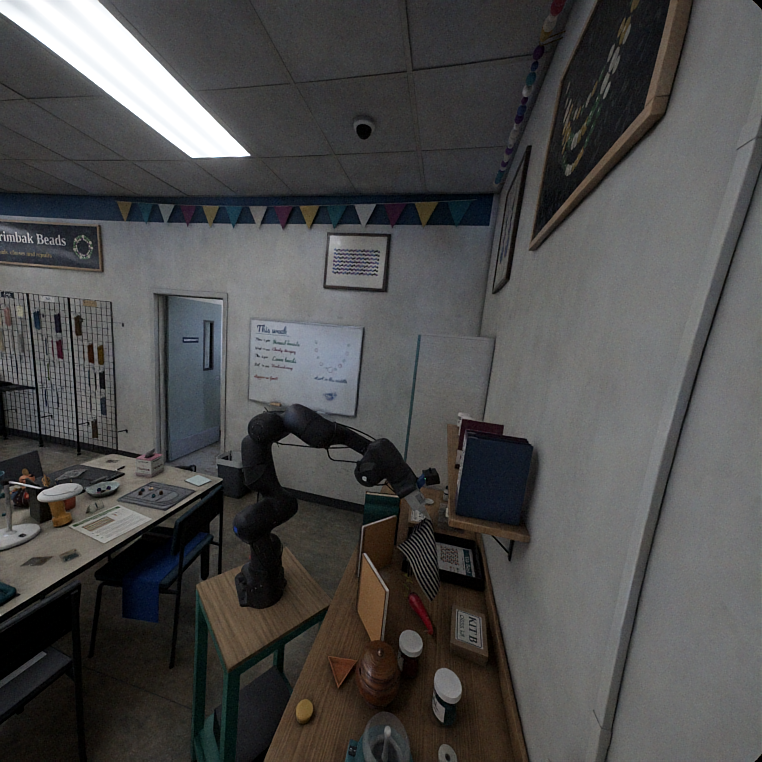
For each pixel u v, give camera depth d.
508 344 1.432
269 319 3.162
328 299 3.003
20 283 3.929
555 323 0.842
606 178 0.663
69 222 3.626
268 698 1.330
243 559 2.421
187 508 3.007
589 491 0.555
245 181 2.742
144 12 1.370
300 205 2.948
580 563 0.556
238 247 3.159
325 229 2.921
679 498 0.364
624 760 0.412
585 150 0.762
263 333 3.204
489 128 1.815
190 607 1.980
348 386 3.057
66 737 1.372
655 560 0.388
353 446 1.166
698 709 0.320
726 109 0.386
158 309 3.549
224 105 1.841
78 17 1.440
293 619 1.100
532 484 0.855
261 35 1.398
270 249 3.079
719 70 0.408
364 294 2.914
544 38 1.197
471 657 0.926
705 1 0.452
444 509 1.729
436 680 0.784
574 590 0.566
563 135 0.963
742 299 0.324
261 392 3.300
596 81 0.769
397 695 0.823
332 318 3.018
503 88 1.544
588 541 0.538
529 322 1.112
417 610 1.044
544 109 1.363
